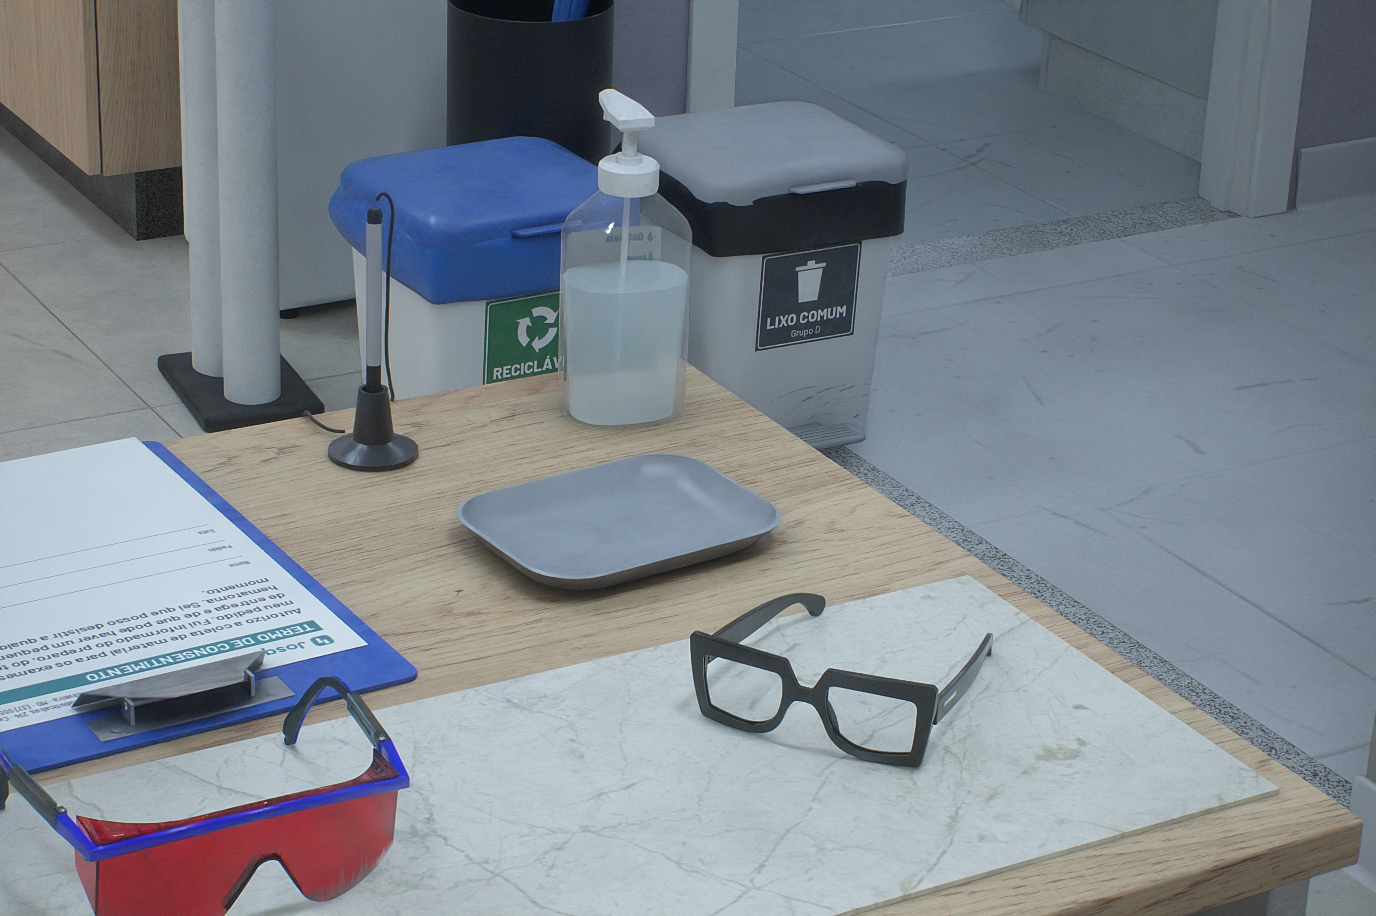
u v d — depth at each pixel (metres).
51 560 1.634
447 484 1.752
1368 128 4.639
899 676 1.552
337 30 3.900
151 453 1.767
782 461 1.800
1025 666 1.567
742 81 5.112
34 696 1.497
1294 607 3.372
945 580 1.655
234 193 3.618
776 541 1.699
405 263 3.381
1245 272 4.353
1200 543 3.515
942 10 5.566
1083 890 1.376
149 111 4.232
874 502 1.752
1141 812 1.436
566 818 1.411
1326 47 4.536
